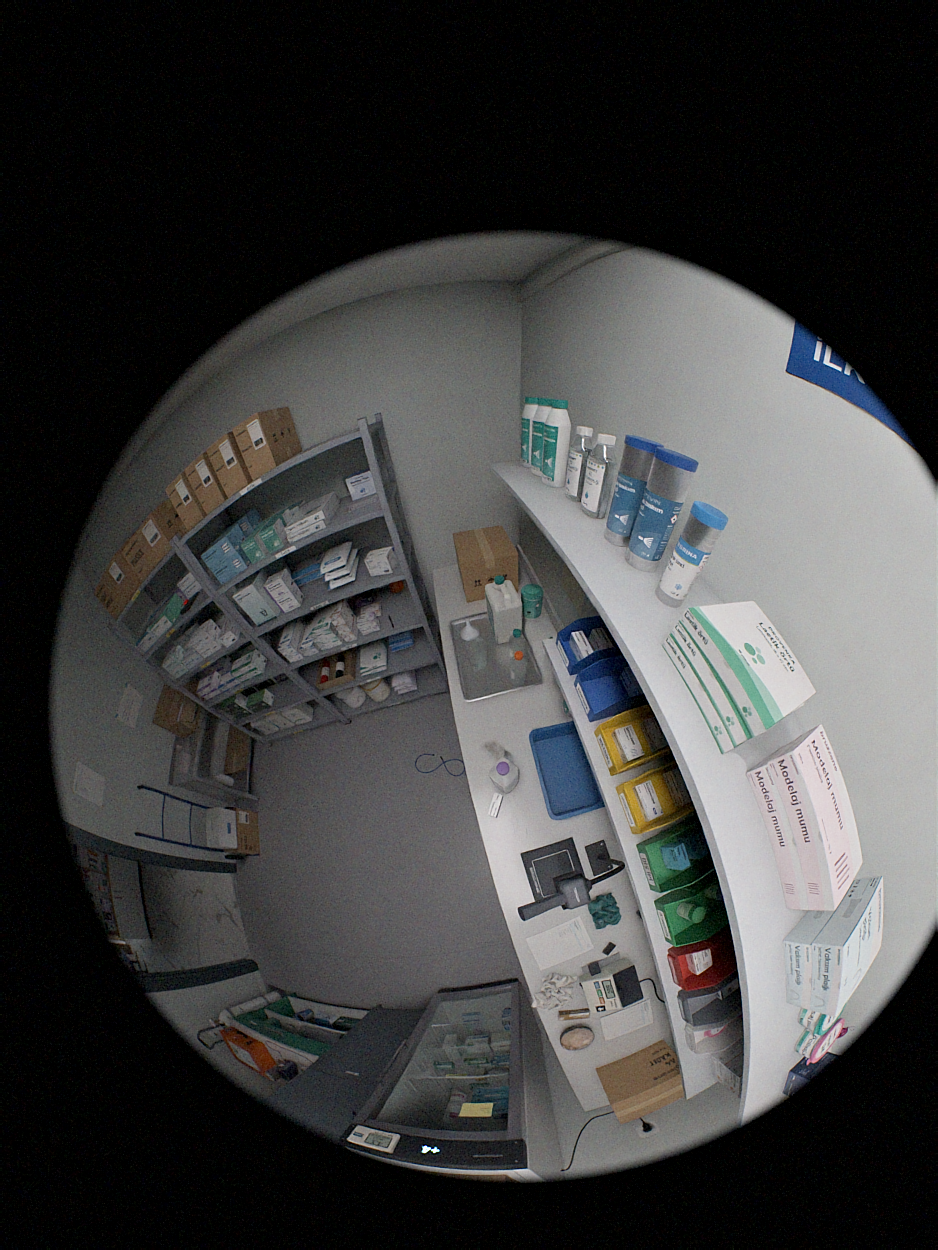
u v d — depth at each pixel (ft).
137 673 2.117
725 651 0.792
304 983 3.201
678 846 1.377
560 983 2.096
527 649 4.165
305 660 4.274
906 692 0.301
